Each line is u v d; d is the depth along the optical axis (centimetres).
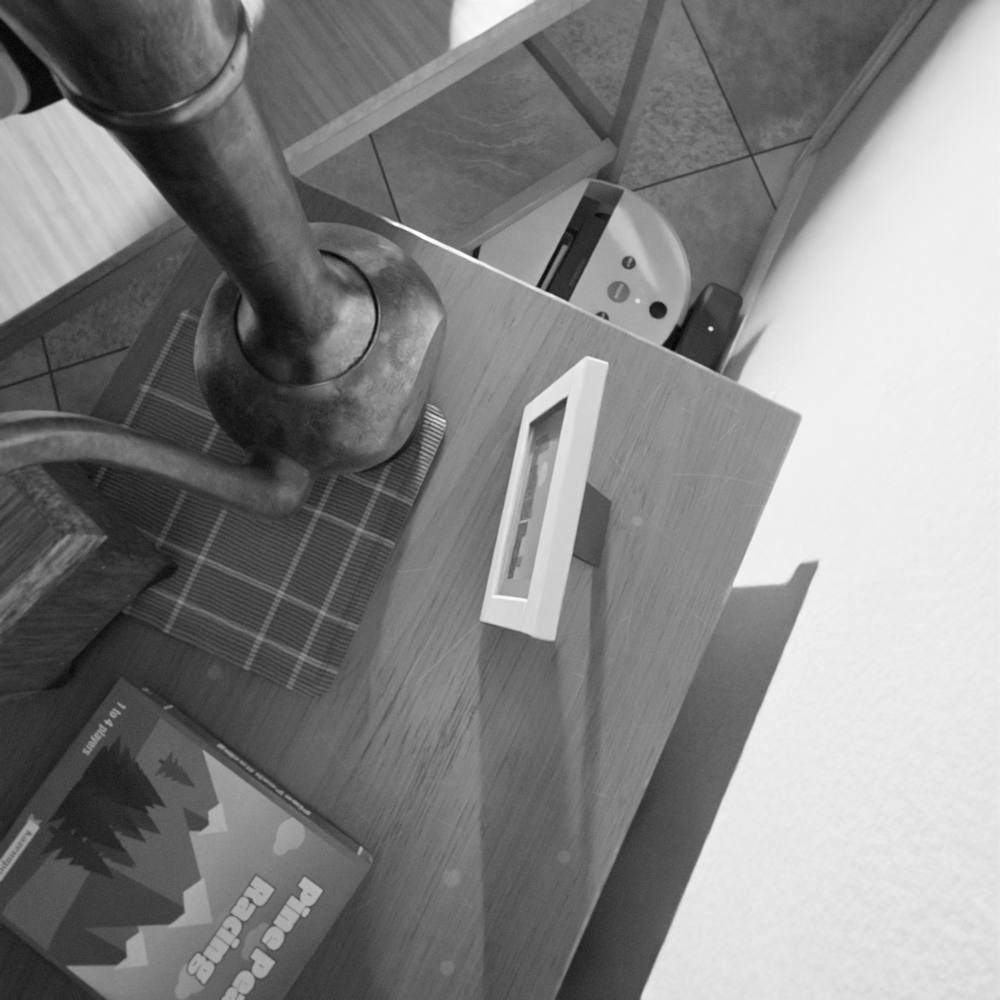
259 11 62.2
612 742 38.3
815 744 33.5
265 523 39.8
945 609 28.9
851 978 24.3
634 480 40.8
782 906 30.0
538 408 37.8
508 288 42.7
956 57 62.0
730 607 53.4
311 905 35.4
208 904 35.4
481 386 41.6
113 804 36.1
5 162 59.4
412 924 36.6
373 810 37.5
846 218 73.5
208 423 40.7
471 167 114.6
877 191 66.9
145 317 109.5
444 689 38.6
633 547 40.1
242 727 38.2
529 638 39.2
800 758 34.2
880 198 64.9
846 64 118.9
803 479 51.1
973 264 40.7
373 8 62.4
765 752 37.8
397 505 40.1
